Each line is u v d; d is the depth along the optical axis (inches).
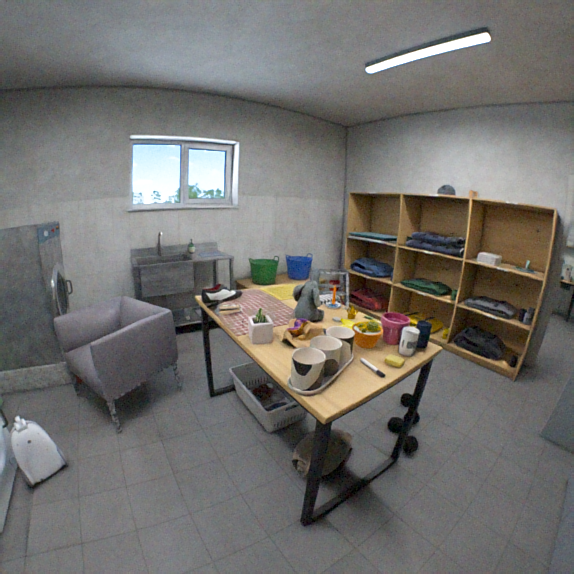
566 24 29.80
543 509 32.93
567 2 24.74
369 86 98.80
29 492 35.47
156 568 29.51
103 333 74.89
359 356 45.00
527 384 78.74
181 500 45.11
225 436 65.63
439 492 45.43
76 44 52.40
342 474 54.25
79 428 58.67
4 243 56.49
